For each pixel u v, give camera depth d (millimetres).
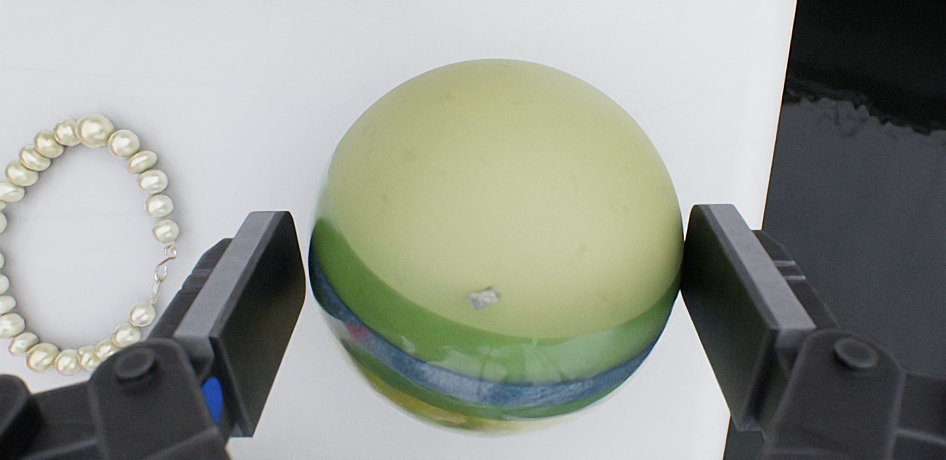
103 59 170
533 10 166
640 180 106
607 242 99
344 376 181
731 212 111
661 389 179
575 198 98
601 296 99
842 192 1806
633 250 102
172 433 70
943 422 75
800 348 87
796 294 97
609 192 101
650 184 108
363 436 183
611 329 102
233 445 185
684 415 180
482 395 102
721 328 103
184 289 101
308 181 174
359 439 184
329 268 108
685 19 165
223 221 176
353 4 167
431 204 97
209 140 173
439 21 167
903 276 1835
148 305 175
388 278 99
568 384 103
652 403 180
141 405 74
